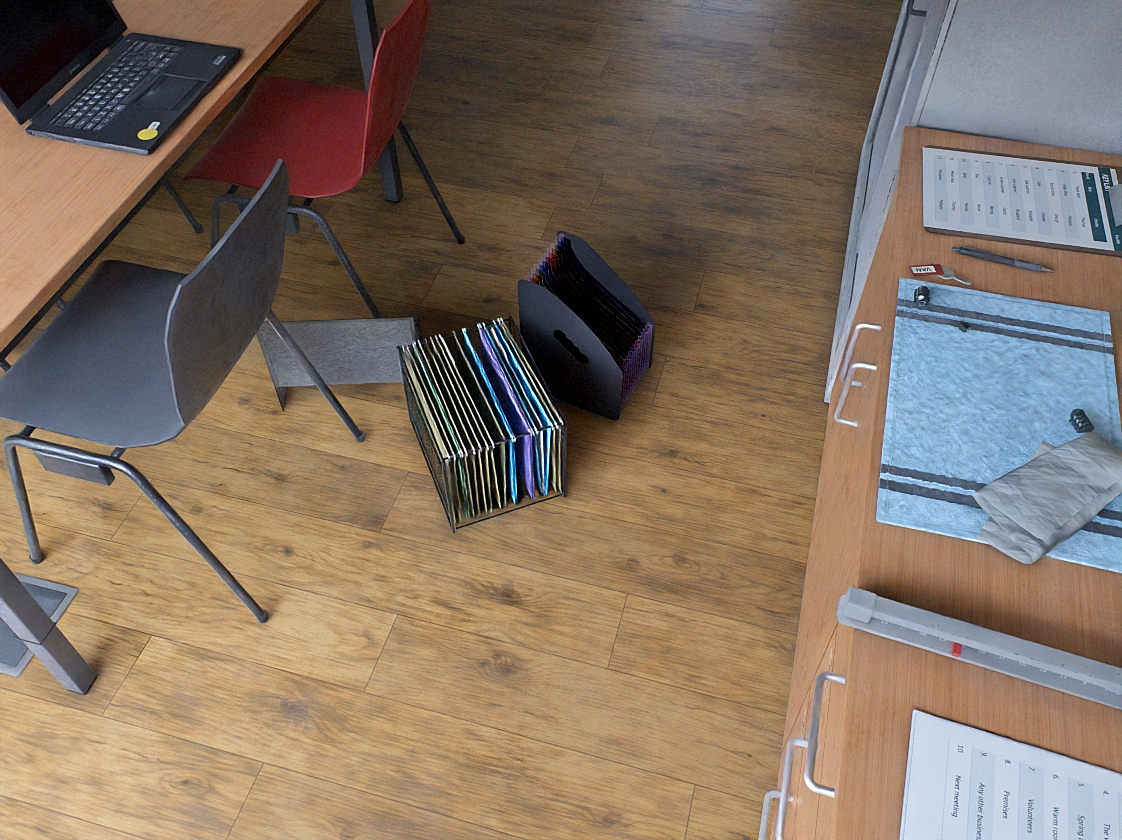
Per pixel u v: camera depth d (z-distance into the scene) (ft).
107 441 5.300
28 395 5.498
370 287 8.228
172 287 6.095
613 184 9.146
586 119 9.839
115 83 5.773
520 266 8.399
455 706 5.835
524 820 5.411
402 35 6.173
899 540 3.720
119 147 5.374
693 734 5.723
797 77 10.328
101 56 6.039
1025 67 5.166
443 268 8.383
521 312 6.924
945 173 5.195
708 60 10.554
